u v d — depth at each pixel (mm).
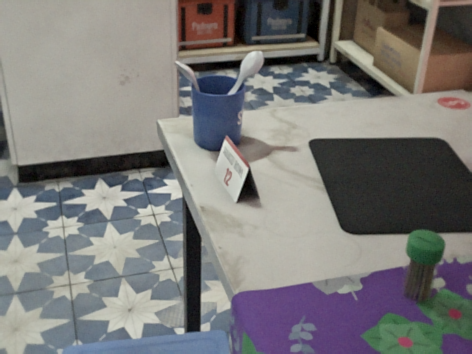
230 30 3300
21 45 2053
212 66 3383
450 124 1098
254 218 836
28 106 2161
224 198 876
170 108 2311
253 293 702
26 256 1951
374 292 713
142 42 2158
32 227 2083
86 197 2246
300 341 645
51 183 2322
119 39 2131
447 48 2754
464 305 697
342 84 3209
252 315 671
